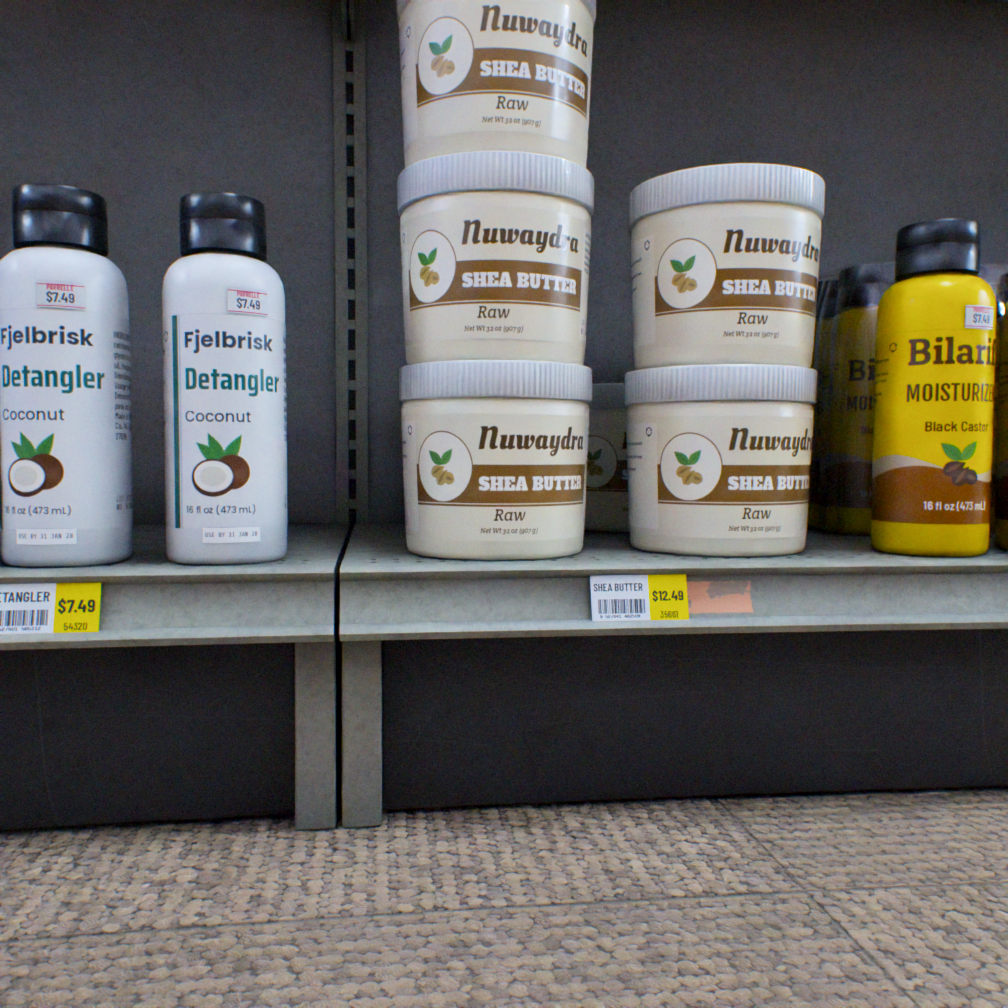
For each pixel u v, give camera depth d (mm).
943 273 564
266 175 786
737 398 538
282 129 786
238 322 497
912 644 570
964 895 447
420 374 533
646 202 563
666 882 456
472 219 514
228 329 495
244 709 522
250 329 500
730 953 393
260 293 503
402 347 808
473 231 514
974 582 540
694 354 548
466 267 517
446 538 531
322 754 513
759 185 531
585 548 599
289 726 525
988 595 540
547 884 453
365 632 486
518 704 541
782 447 548
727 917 423
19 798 509
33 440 485
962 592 539
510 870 468
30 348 483
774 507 550
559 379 527
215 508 498
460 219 515
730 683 557
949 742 576
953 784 578
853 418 691
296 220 791
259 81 782
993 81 863
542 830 517
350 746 515
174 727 517
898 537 567
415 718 534
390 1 792
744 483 544
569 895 442
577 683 545
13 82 759
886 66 850
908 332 558
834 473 704
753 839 507
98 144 769
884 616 526
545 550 533
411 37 533
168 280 503
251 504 505
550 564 512
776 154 841
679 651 552
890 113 852
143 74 771
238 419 499
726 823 529
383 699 531
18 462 487
